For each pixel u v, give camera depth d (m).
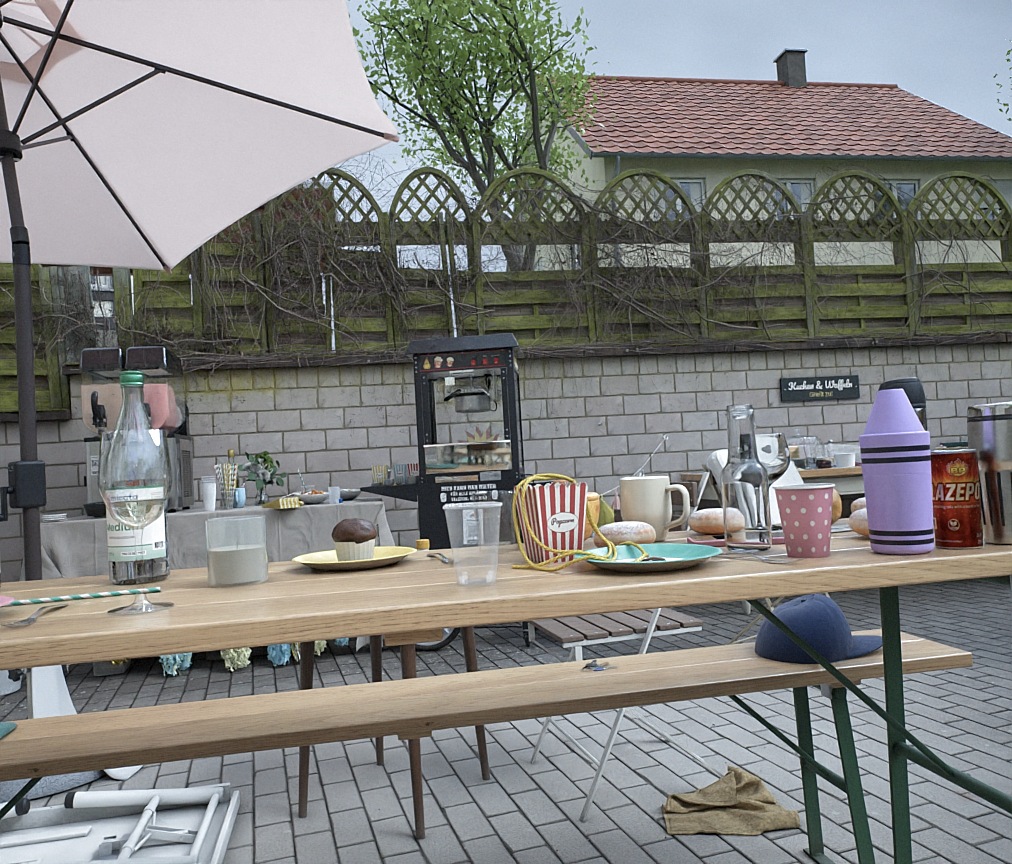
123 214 3.658
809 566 0.879
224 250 4.573
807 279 5.191
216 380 4.448
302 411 4.522
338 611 0.770
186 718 1.391
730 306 5.050
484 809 2.008
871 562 0.882
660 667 1.546
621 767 2.228
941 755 2.183
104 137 3.230
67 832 1.944
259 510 3.687
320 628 0.764
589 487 4.795
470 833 1.882
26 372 2.480
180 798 2.043
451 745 2.480
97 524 3.564
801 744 1.666
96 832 1.962
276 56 2.905
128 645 0.733
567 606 0.809
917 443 0.918
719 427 4.955
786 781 2.072
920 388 1.177
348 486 4.548
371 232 4.730
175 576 1.121
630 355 4.877
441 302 4.777
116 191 3.525
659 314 5.013
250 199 3.634
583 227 4.943
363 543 1.112
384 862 1.770
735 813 1.878
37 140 3.161
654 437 4.879
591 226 4.942
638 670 1.535
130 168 3.401
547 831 1.870
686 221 5.088
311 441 4.523
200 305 4.525
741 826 1.830
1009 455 0.946
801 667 1.490
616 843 1.793
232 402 4.458
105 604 0.896
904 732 1.200
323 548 3.732
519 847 1.800
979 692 2.698
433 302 4.724
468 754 2.395
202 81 3.026
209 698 3.167
